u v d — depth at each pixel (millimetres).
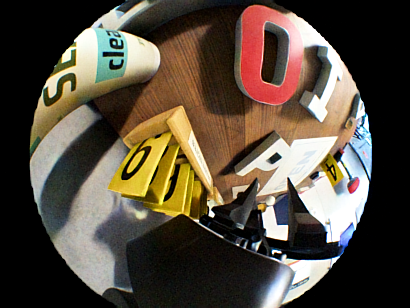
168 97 87
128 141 90
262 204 424
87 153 76
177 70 65
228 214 78
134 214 135
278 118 90
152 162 57
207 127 115
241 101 85
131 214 129
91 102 74
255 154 129
